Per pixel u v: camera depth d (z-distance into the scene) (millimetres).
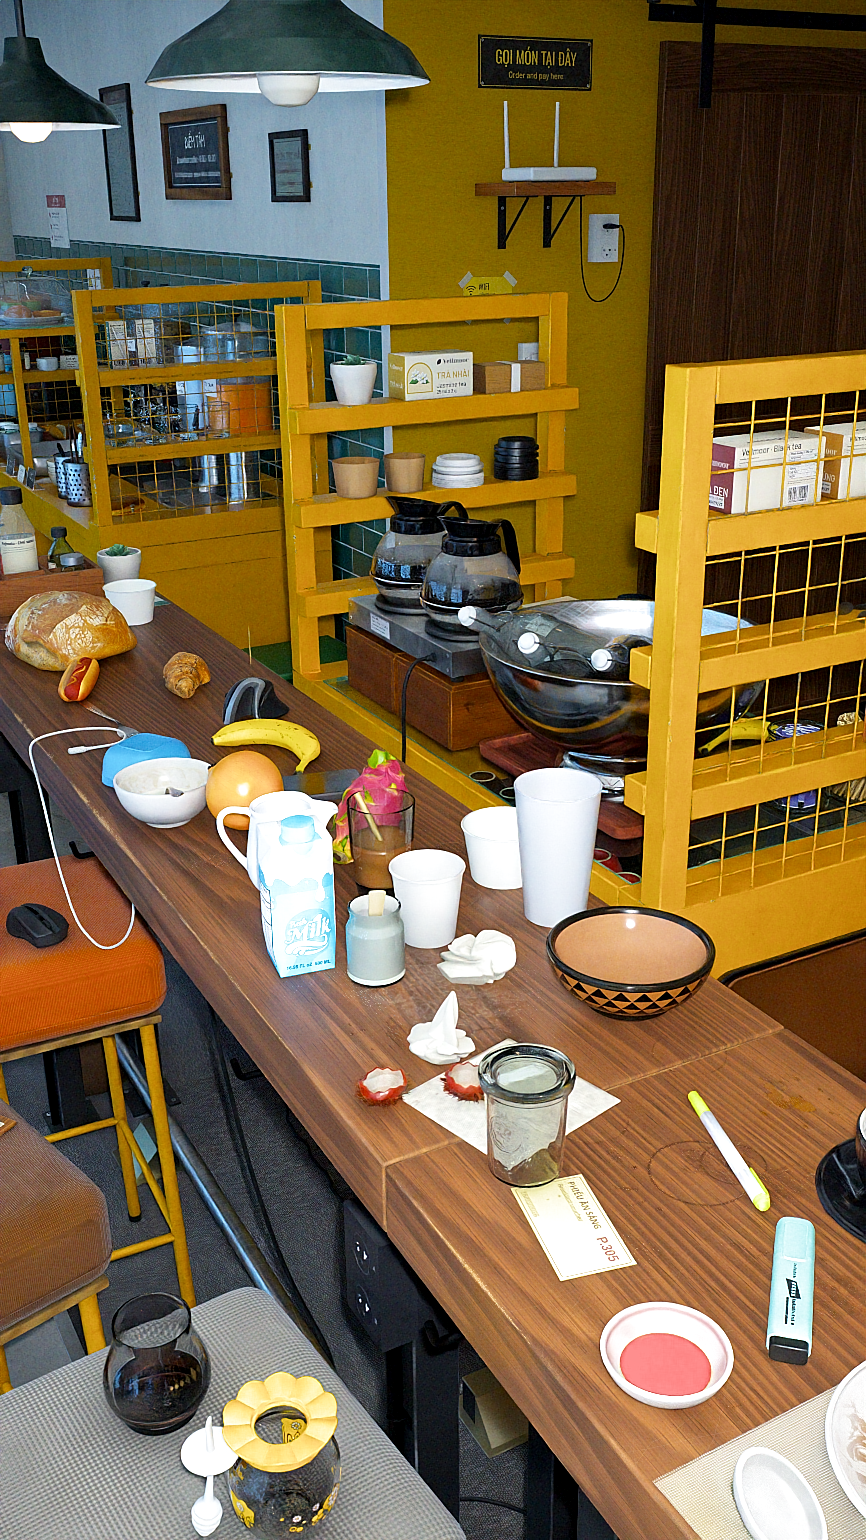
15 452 4842
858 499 1681
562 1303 940
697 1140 1099
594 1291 950
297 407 2449
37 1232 1490
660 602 1618
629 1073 1184
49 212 6263
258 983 1325
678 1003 1216
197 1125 2874
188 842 1615
